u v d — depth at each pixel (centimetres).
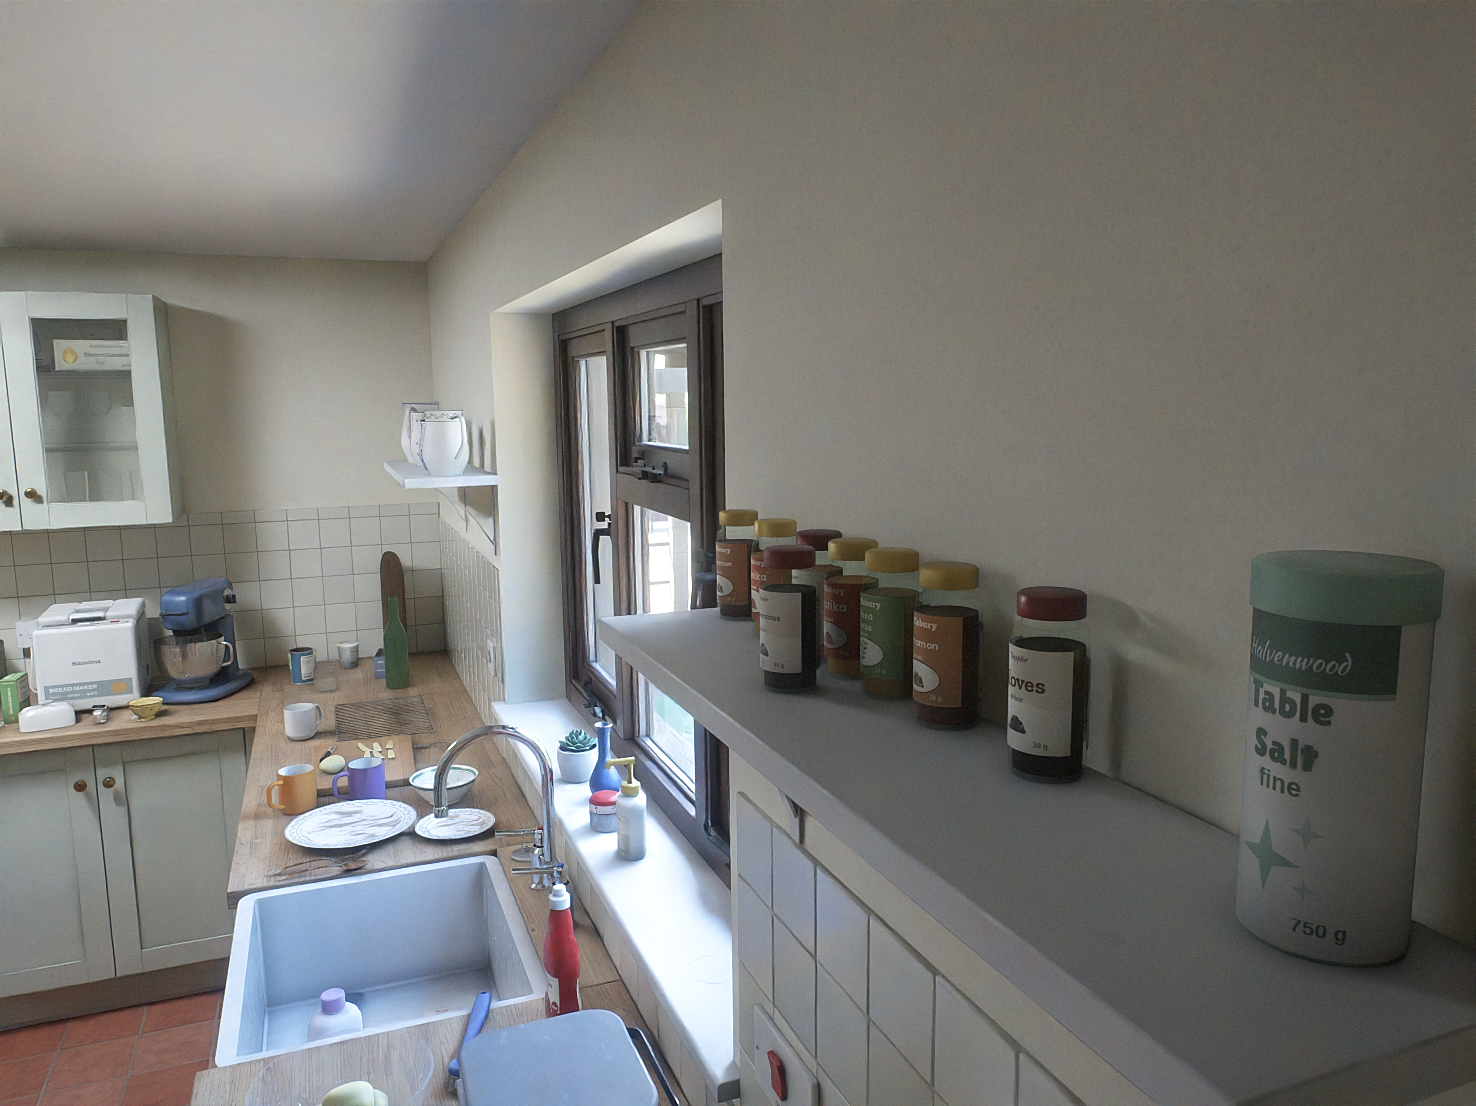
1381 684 38.8
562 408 262.7
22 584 351.2
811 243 93.4
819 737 68.4
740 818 117.0
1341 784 39.6
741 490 112.6
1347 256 45.6
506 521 267.7
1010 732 61.0
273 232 313.4
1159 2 54.5
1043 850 51.2
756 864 113.3
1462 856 42.6
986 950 45.1
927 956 82.5
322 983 213.2
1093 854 50.7
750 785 115.7
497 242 243.5
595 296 221.0
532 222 205.3
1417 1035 36.2
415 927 218.8
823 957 98.7
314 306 373.5
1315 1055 35.2
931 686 69.1
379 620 394.4
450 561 368.6
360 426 384.1
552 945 156.7
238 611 376.5
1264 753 41.6
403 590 375.2
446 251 330.8
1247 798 42.9
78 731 309.5
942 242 74.3
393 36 145.2
